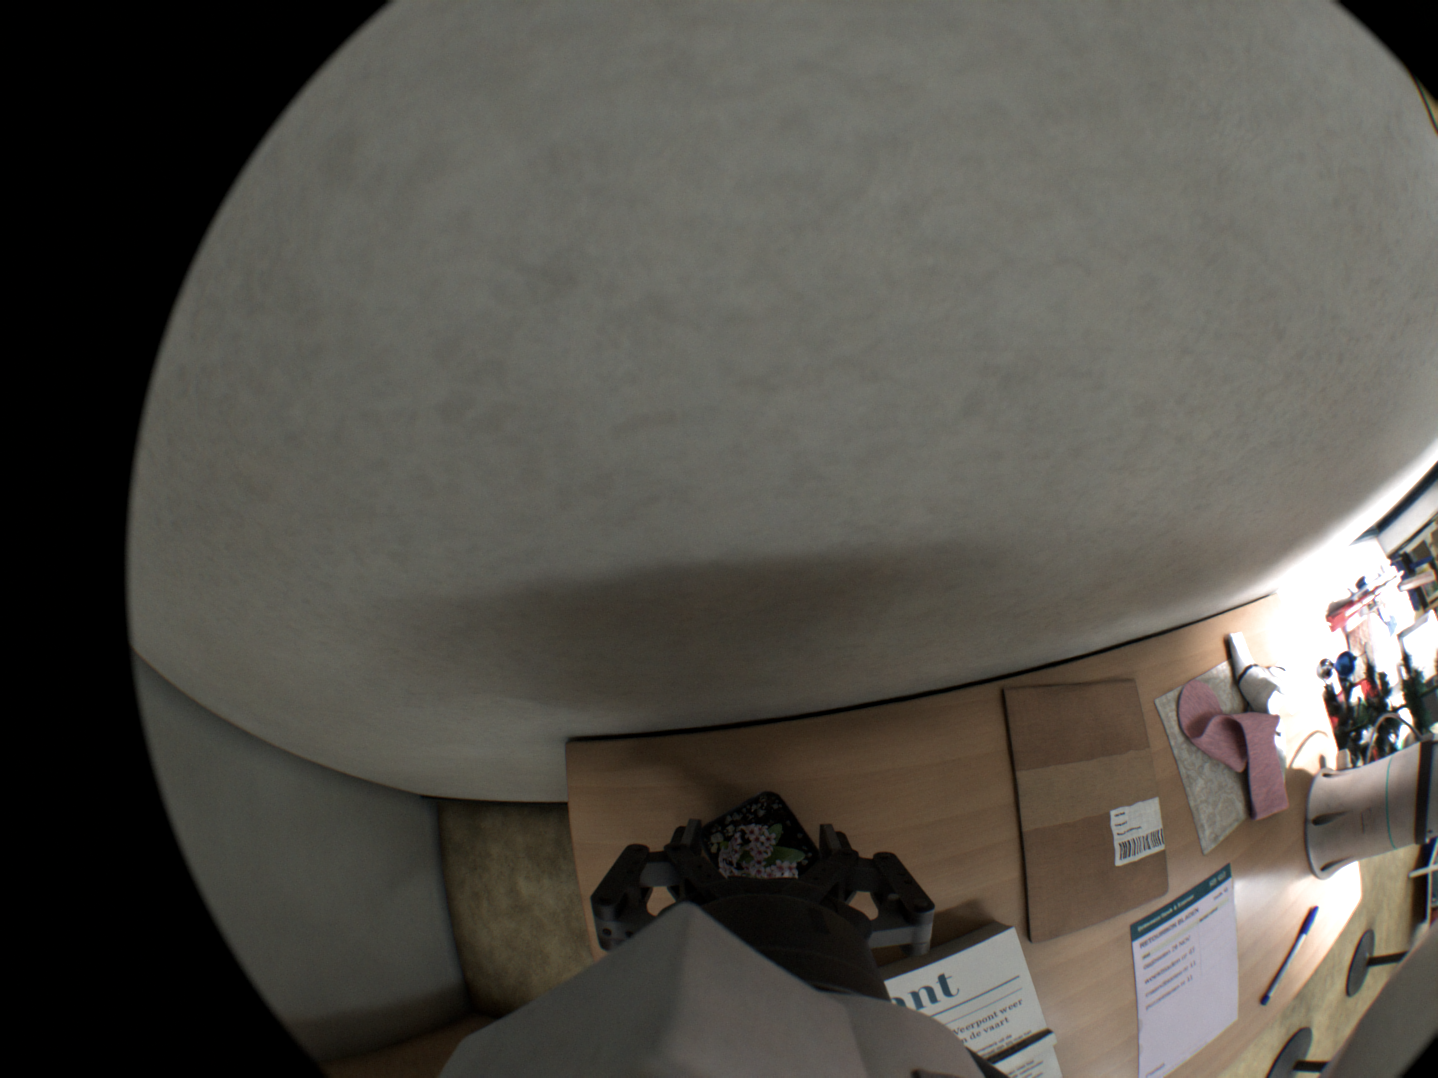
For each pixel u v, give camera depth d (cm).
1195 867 28.3
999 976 20.8
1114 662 38.5
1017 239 6.2
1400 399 11.8
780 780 28.9
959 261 6.5
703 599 14.6
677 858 16.9
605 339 6.3
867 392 8.9
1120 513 16.0
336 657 11.2
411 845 54.1
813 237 5.8
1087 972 23.1
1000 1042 17.9
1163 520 17.6
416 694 16.4
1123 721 34.9
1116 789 31.5
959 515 13.7
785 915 10.6
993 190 5.4
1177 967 22.8
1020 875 27.5
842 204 5.4
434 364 5.1
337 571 7.6
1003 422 10.4
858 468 10.9
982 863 27.7
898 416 9.6
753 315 6.8
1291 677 41.9
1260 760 32.9
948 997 19.8
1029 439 11.2
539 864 72.0
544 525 9.6
